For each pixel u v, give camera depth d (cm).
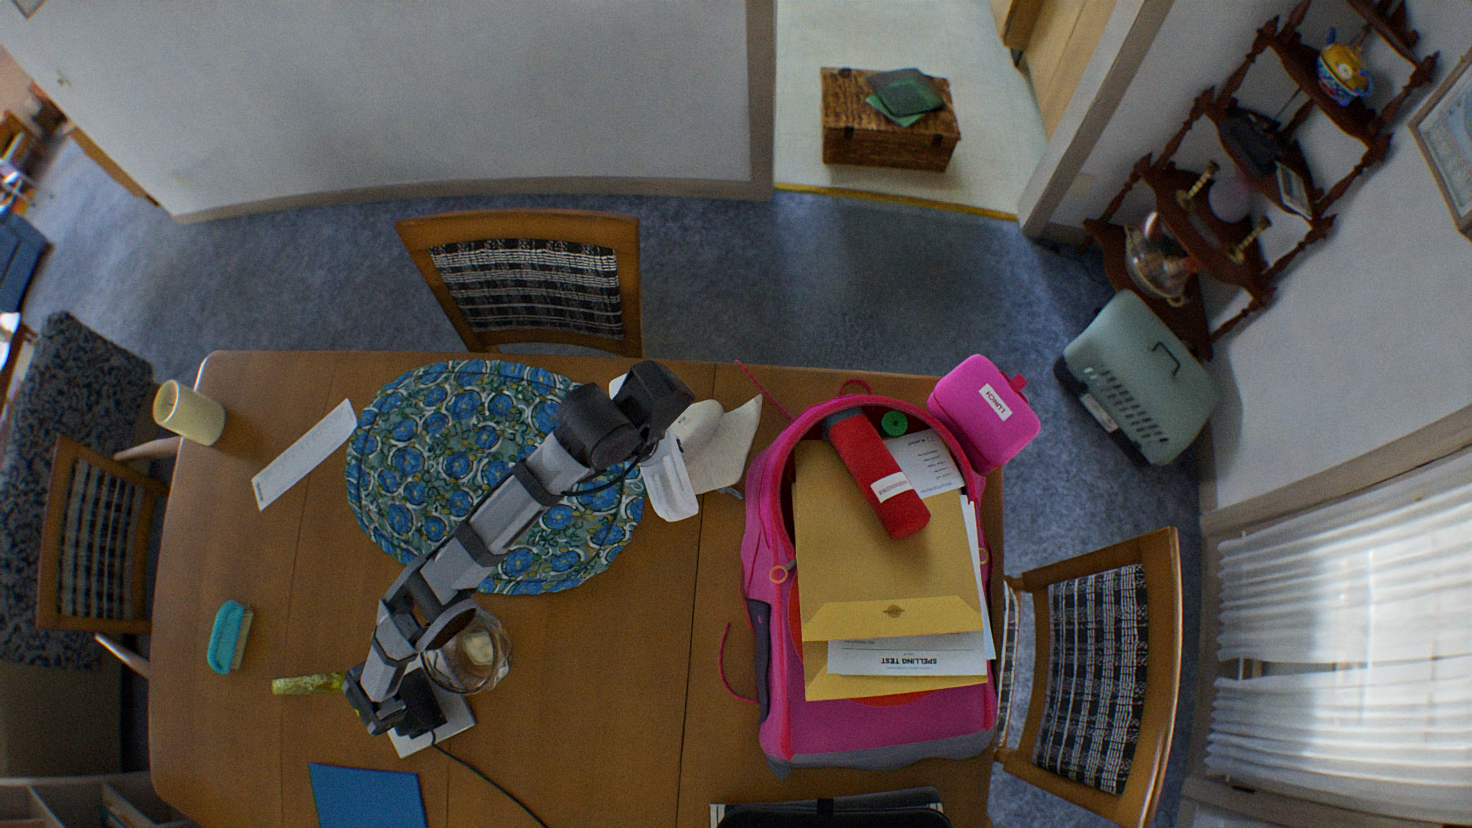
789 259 192.4
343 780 80.5
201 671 86.9
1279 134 111.7
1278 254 125.6
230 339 196.9
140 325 205.2
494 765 82.8
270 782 80.4
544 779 82.1
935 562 77.6
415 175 198.3
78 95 121.4
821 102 205.2
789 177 202.8
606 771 82.4
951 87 216.2
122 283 216.2
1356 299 94.5
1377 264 85.6
